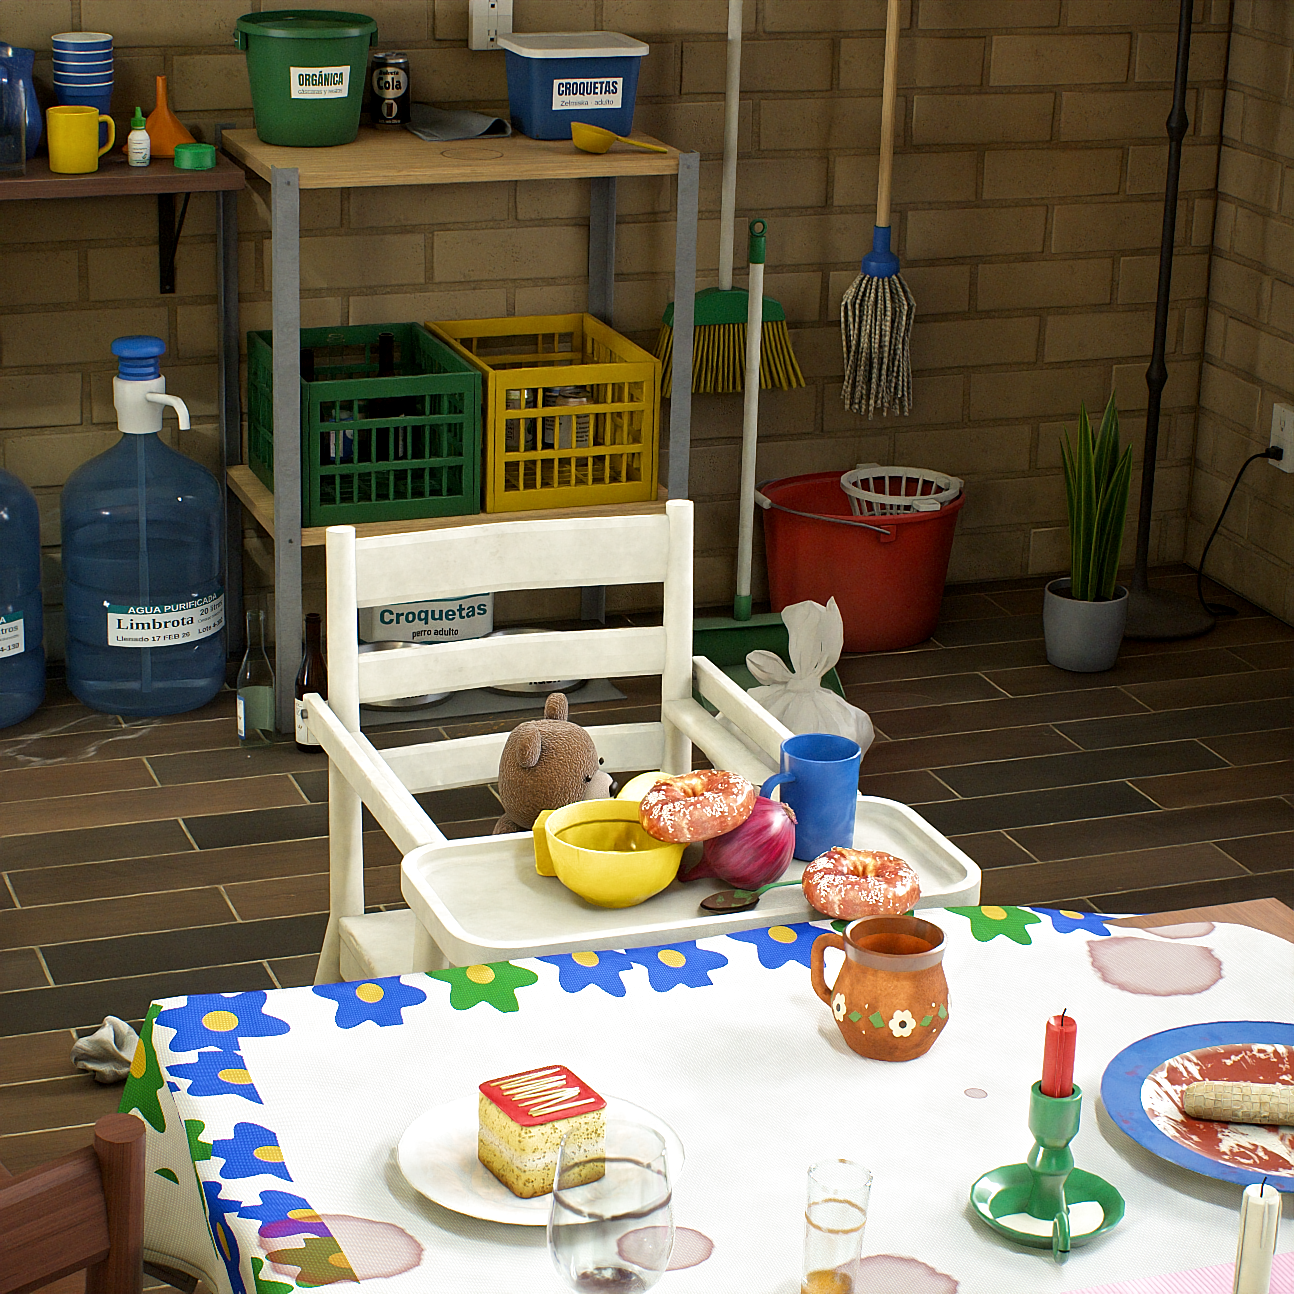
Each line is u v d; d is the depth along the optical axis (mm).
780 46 5478
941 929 2357
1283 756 5135
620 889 2550
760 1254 2071
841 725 4849
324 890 4499
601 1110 2127
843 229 5635
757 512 5757
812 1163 2193
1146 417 5990
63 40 4930
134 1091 2308
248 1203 2082
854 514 5628
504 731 5137
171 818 4741
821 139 5563
